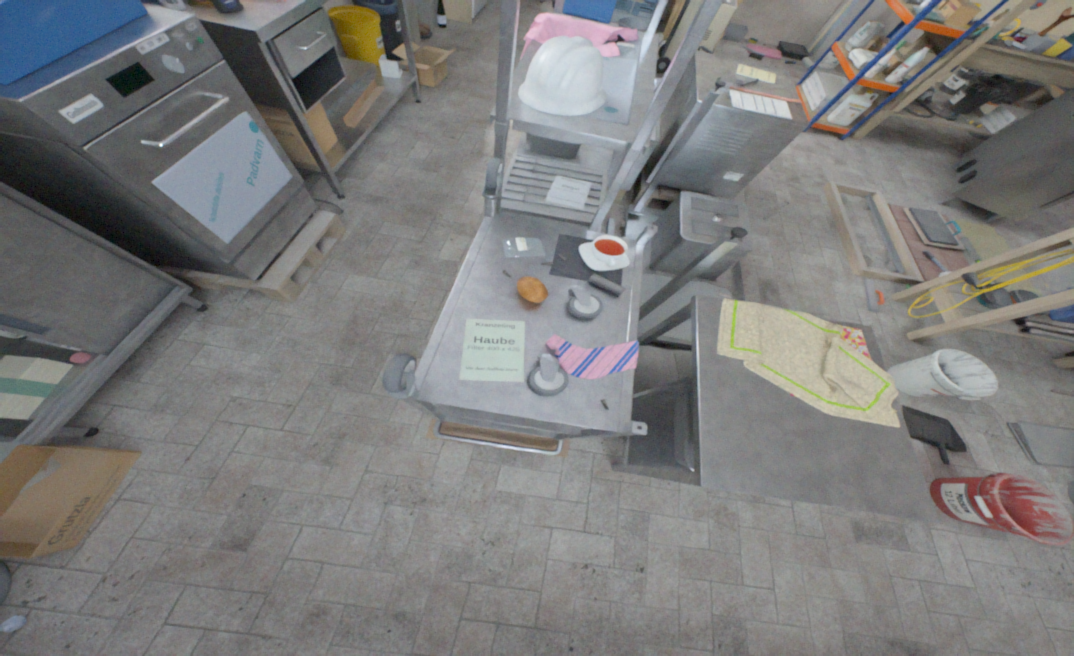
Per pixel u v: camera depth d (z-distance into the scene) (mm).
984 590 1308
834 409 922
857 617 1210
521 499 1259
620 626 1112
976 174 2492
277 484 1184
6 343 1145
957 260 2304
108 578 1013
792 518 1349
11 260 883
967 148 3222
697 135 1701
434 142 2236
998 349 1959
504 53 684
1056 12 3347
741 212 1750
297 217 1494
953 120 2822
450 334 817
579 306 875
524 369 796
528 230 1021
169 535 1080
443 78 2642
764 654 1124
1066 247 2588
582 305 864
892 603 1246
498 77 730
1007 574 1349
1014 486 1372
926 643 1198
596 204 1284
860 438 898
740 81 1626
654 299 1291
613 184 960
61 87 698
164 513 1105
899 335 1914
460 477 1269
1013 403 1778
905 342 1893
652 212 2096
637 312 921
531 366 802
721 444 838
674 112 1866
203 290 1509
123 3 807
